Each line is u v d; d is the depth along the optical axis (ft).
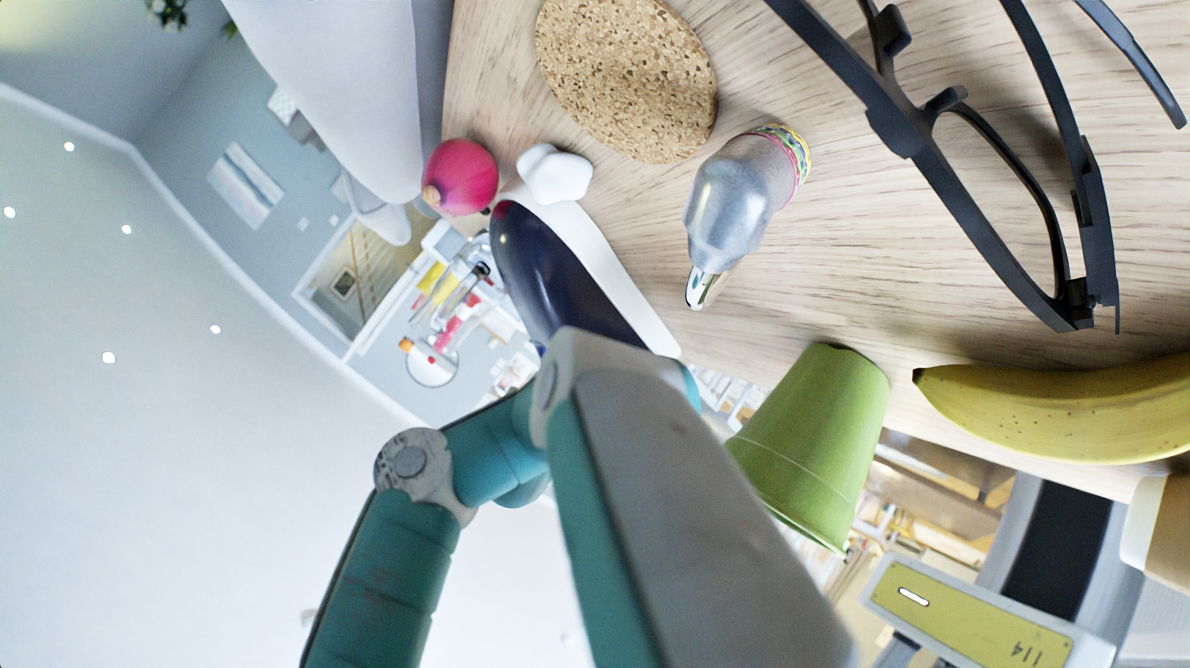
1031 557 0.816
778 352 0.897
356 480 6.522
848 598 11.846
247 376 5.750
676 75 0.384
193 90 5.976
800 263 0.564
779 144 0.280
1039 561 0.763
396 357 11.526
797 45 0.266
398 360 11.571
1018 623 0.461
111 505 1.368
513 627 5.774
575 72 0.481
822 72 0.274
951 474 4.211
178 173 6.456
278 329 8.713
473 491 0.201
